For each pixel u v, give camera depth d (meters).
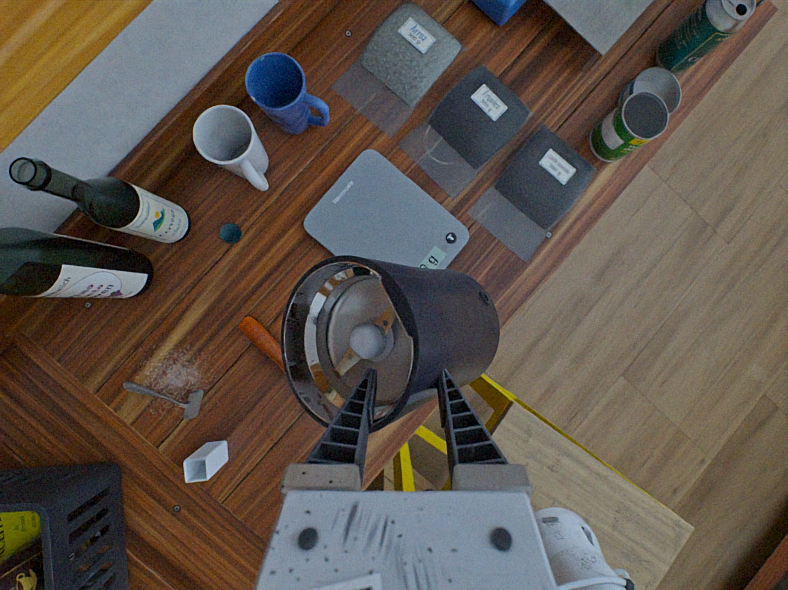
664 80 0.563
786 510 1.557
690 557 1.523
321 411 0.207
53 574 0.393
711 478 1.534
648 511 0.580
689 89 0.590
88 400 0.519
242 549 0.531
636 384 1.516
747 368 1.553
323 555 0.098
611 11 0.524
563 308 1.499
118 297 0.489
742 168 1.565
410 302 0.173
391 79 0.543
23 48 0.117
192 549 0.526
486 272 0.562
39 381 0.514
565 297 1.500
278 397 0.537
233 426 0.532
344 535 0.103
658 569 0.580
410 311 0.174
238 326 0.535
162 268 0.528
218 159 0.487
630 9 0.526
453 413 0.176
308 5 0.507
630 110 0.541
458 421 0.166
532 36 0.572
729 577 1.534
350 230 0.530
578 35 0.578
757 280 1.562
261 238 0.539
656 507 0.581
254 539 0.532
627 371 1.514
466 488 0.126
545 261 0.569
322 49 0.549
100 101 0.388
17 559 0.395
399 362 0.215
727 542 1.536
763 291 1.563
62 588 0.402
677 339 1.532
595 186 0.576
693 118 1.552
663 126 0.501
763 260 1.565
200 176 0.534
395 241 0.535
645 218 1.529
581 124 0.576
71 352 0.518
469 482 0.128
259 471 0.534
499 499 0.113
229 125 0.483
